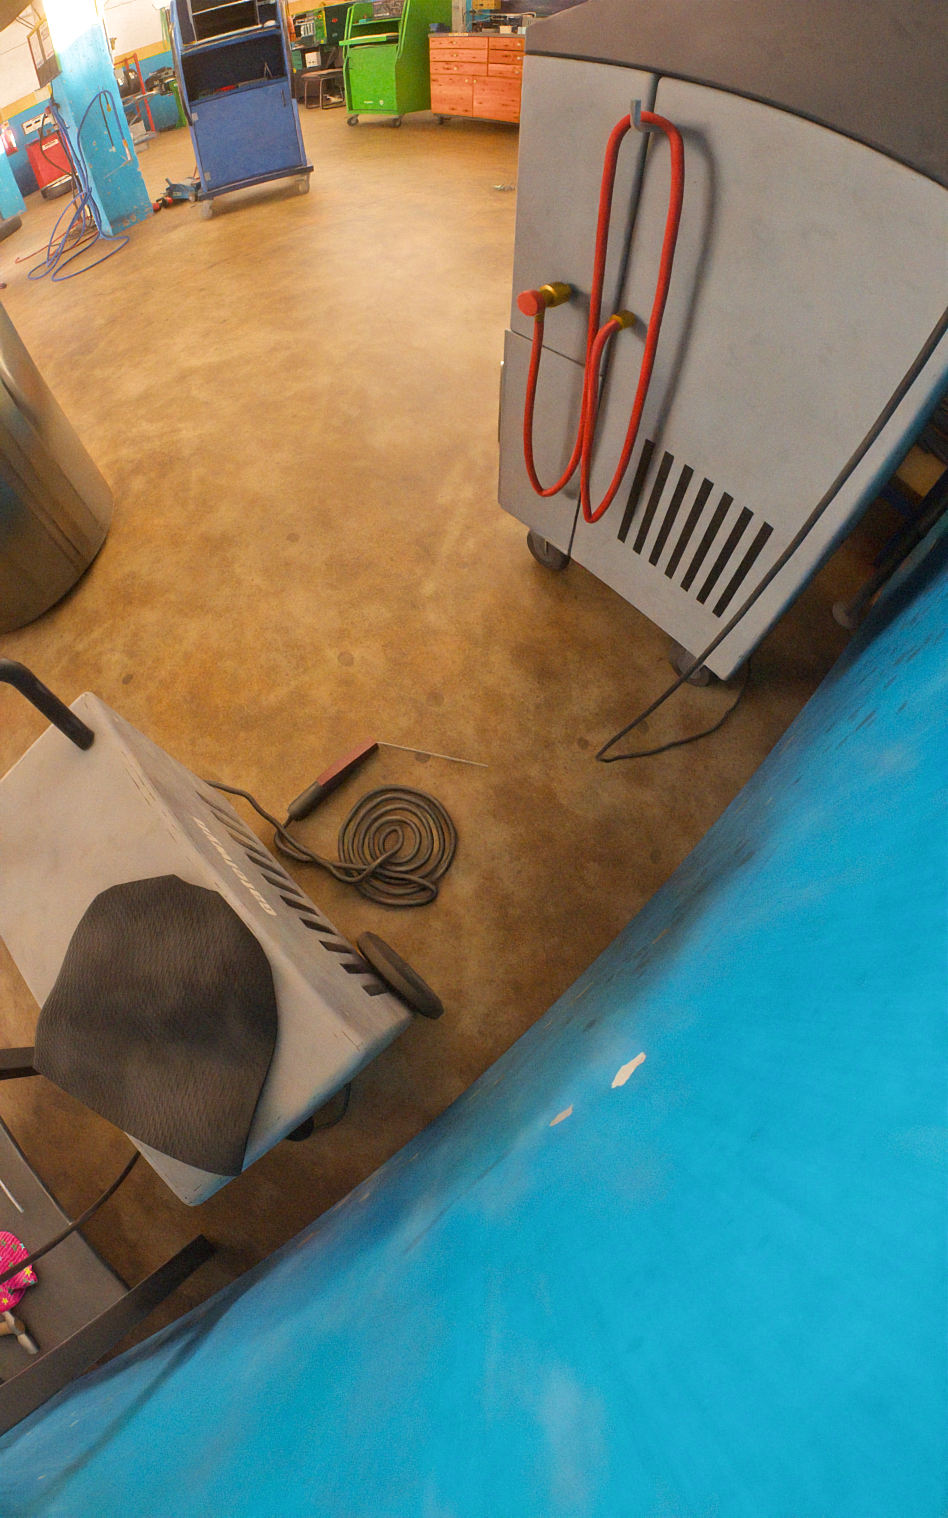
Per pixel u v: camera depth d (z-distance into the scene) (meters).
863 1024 0.178
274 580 1.103
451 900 0.915
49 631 1.072
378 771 0.980
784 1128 0.168
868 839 0.308
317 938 0.621
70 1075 0.367
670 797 0.973
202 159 1.591
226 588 1.098
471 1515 0.070
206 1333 0.452
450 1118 0.712
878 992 0.185
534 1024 0.848
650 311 0.494
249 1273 0.670
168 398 1.328
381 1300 0.283
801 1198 0.129
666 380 0.557
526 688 1.032
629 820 0.960
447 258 1.597
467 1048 0.842
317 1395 0.191
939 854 0.214
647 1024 0.409
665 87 0.249
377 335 1.400
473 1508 0.073
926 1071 0.127
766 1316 0.095
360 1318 0.272
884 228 0.254
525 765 0.987
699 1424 0.073
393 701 1.020
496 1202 0.321
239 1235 0.722
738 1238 0.135
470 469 1.204
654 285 0.462
